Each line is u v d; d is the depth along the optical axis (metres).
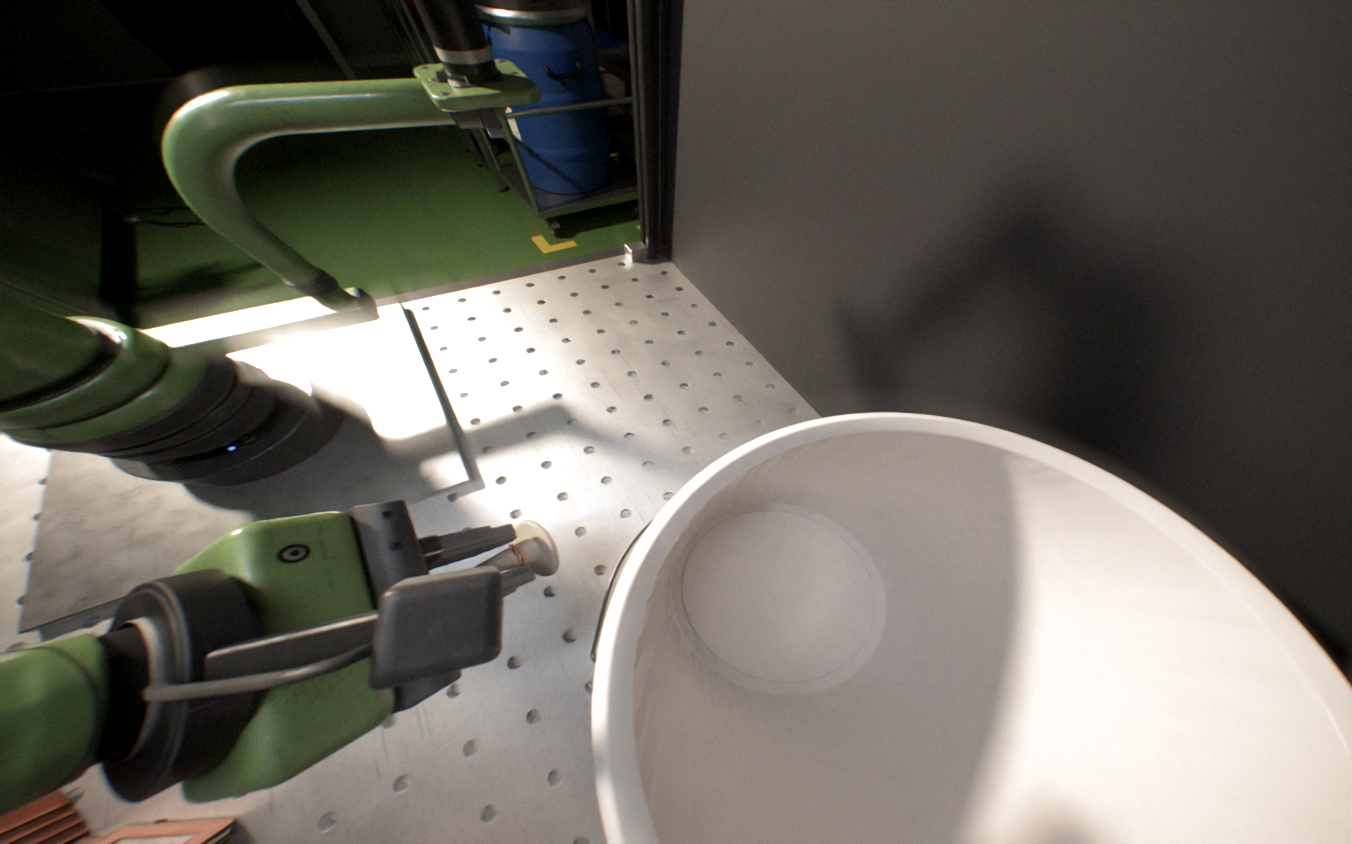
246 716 0.099
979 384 0.273
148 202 1.718
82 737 0.085
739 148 0.356
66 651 0.092
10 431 0.271
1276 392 0.160
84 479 0.382
